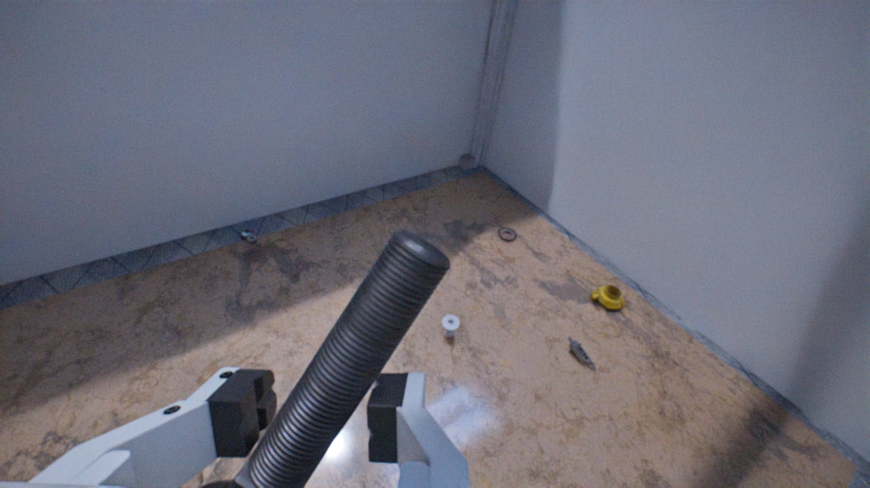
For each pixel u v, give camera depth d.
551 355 0.467
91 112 0.417
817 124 0.353
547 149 0.661
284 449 0.086
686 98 0.443
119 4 0.375
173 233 0.561
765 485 0.372
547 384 0.436
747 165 0.412
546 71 0.609
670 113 0.464
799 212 0.386
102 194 0.474
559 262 0.607
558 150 0.640
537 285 0.561
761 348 0.459
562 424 0.401
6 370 0.391
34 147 0.408
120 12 0.379
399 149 0.709
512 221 0.684
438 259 0.082
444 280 0.551
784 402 0.448
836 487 0.377
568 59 0.566
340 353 0.084
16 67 0.363
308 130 0.578
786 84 0.363
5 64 0.358
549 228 0.677
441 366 0.441
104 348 0.420
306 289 0.514
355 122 0.617
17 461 0.330
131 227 0.521
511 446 0.379
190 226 0.569
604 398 0.429
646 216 0.537
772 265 0.421
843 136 0.341
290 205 0.649
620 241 0.589
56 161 0.427
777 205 0.400
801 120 0.362
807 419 0.434
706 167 0.448
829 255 0.376
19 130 0.393
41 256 0.480
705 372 0.469
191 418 0.084
